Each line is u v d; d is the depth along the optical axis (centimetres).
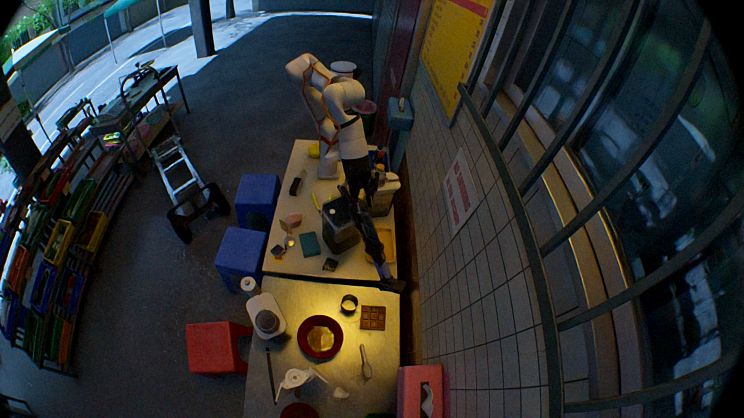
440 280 73.5
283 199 129.5
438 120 85.1
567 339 24.0
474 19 51.2
